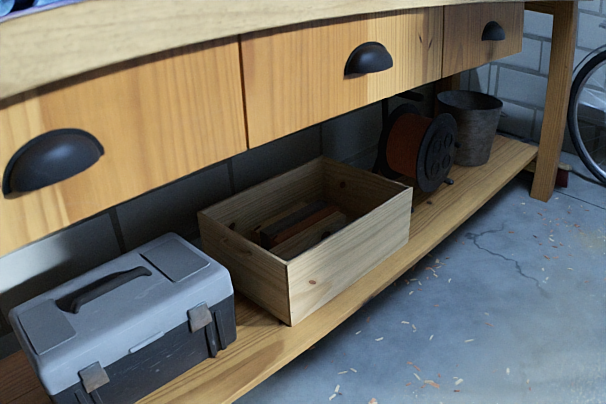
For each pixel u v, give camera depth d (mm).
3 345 958
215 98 485
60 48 305
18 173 344
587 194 1803
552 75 1546
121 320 730
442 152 1338
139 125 431
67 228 1020
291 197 1285
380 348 1159
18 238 372
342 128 1628
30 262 966
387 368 1097
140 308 757
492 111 1486
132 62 403
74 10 302
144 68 415
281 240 1126
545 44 2068
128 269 855
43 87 349
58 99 363
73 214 408
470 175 1547
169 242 930
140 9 341
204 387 824
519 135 2380
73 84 369
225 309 874
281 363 886
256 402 1023
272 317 994
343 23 584
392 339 1184
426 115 2018
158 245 921
